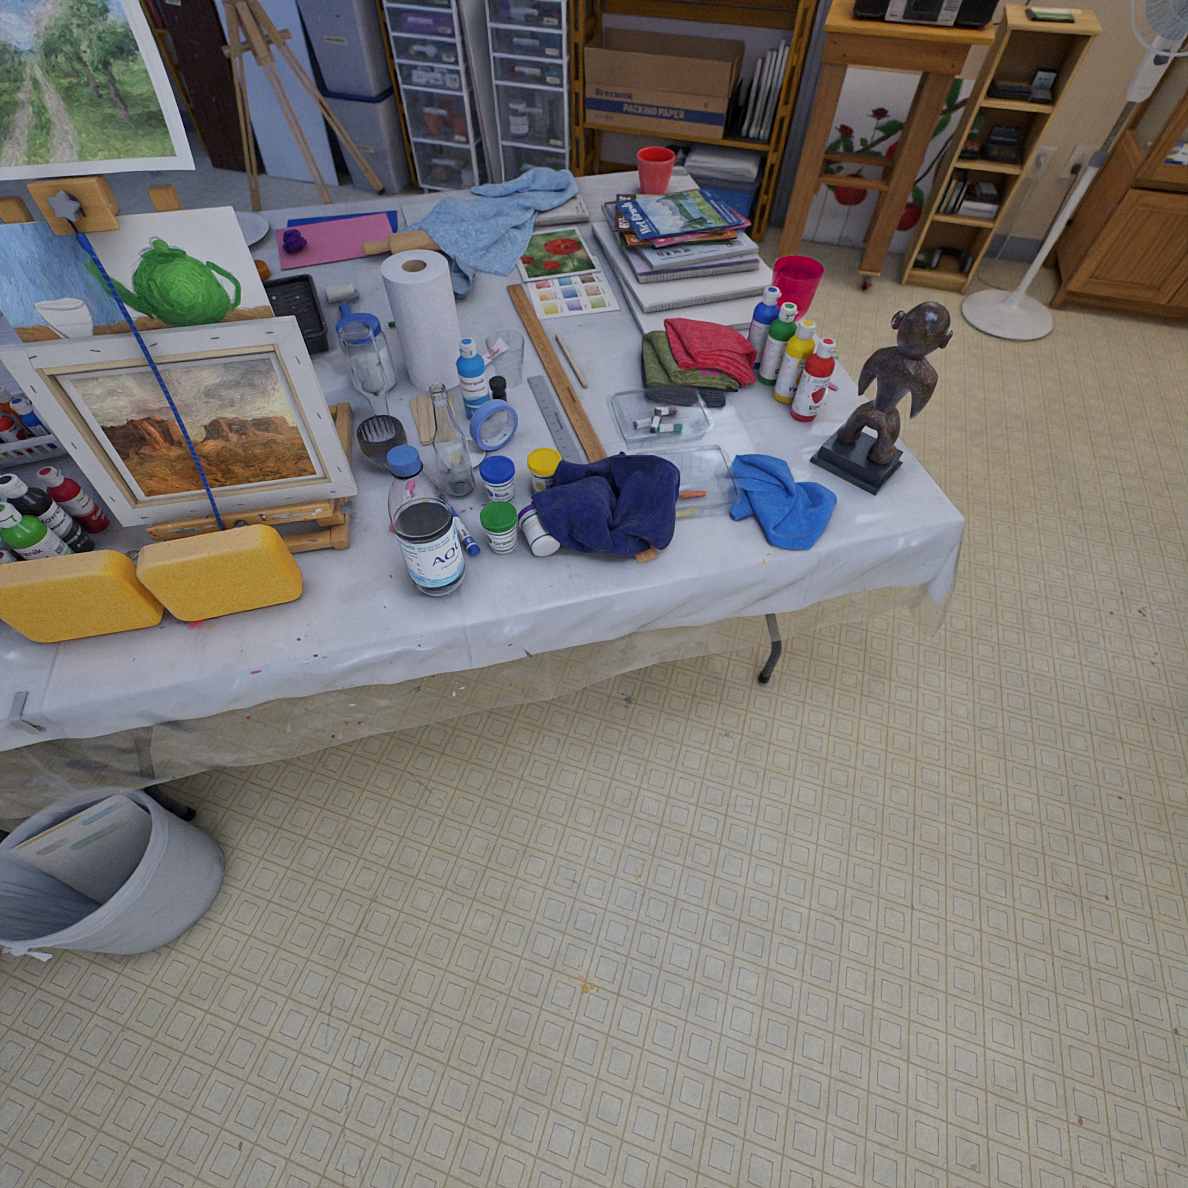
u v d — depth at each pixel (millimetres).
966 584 1929
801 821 1518
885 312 2793
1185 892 1431
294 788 1562
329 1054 1255
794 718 1672
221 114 3419
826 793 1557
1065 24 2152
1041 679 1741
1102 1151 1175
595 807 1536
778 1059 1252
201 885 1354
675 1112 1205
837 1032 1278
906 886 1435
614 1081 1231
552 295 1529
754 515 1117
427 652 990
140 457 913
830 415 1275
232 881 1439
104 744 1627
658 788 1563
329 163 3428
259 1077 1234
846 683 1733
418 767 1593
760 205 3021
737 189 2893
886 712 1683
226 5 2577
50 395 821
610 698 1705
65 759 1604
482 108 3041
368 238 1686
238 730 1650
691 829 1507
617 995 1313
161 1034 1274
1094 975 1337
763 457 1166
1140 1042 1271
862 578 1159
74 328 789
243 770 1588
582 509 1006
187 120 3914
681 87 2752
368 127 3193
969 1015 1295
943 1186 1147
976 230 2861
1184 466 2230
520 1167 1159
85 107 646
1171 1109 1211
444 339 1234
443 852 1475
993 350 2629
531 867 1457
